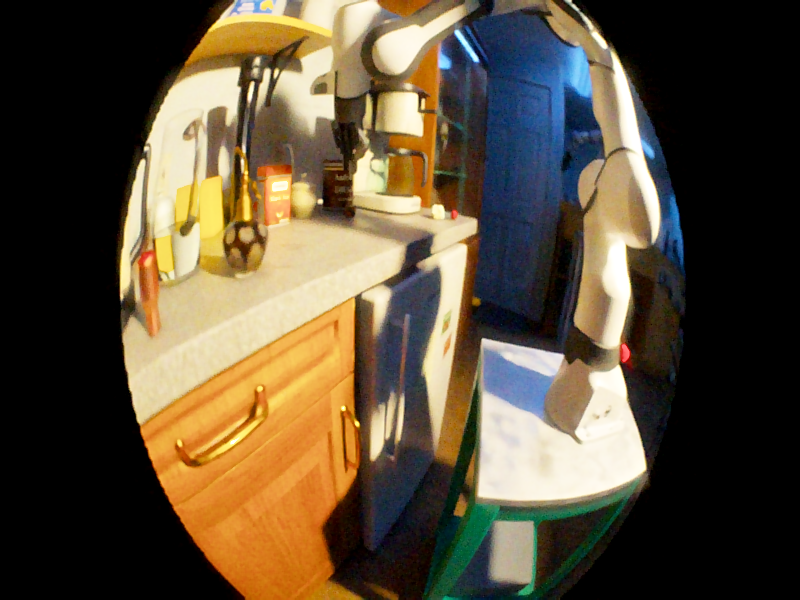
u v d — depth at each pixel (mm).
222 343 227
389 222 713
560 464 334
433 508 1023
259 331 272
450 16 309
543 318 2774
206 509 223
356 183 858
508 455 365
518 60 2124
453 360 2017
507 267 2775
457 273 900
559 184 2267
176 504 152
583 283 387
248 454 317
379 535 791
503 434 403
